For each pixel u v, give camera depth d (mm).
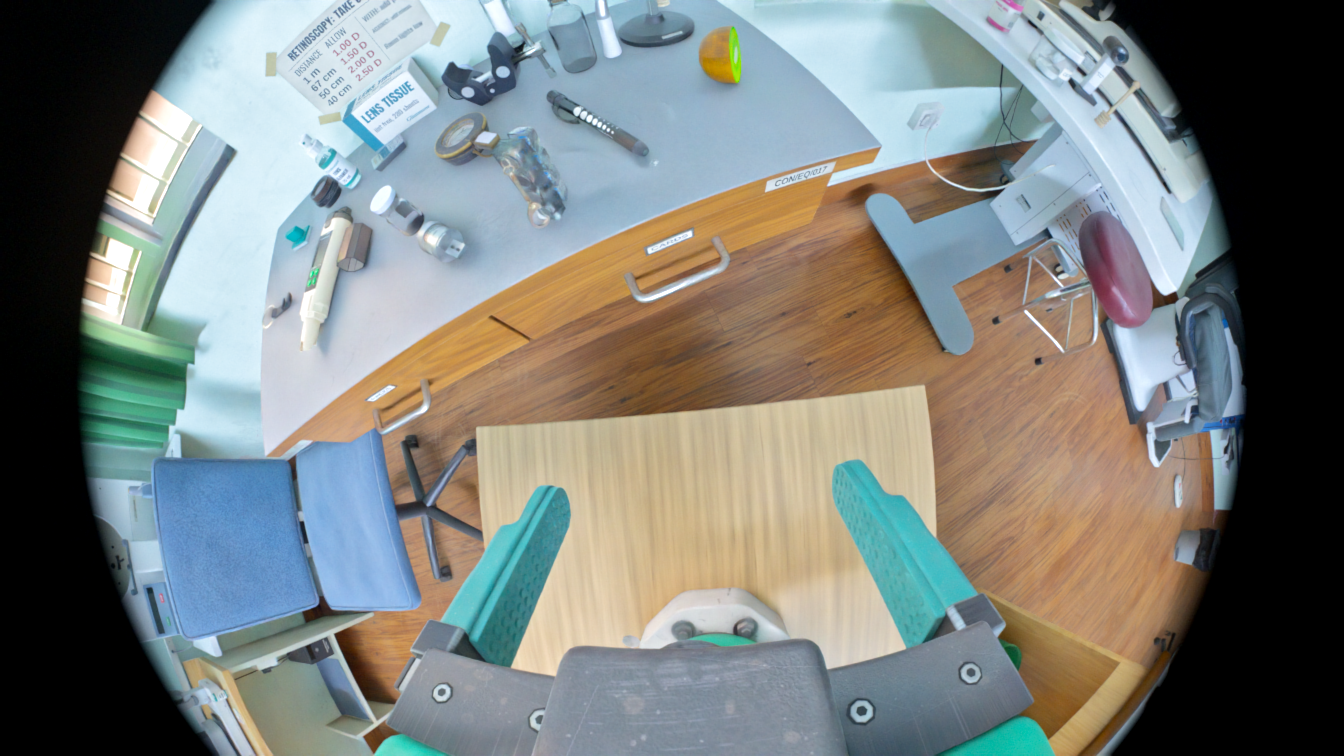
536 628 362
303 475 640
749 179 237
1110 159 170
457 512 1041
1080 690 251
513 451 405
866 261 1019
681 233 300
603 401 1045
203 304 315
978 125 777
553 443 400
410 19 220
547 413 1060
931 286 872
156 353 216
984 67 500
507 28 262
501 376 1102
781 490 361
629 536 371
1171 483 566
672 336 1054
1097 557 659
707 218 293
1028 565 746
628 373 1050
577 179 255
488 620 70
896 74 541
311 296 252
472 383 1113
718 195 241
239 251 314
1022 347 889
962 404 899
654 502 375
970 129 797
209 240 250
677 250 328
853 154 235
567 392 1064
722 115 252
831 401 370
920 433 349
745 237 352
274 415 270
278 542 516
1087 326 840
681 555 361
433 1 215
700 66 268
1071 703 262
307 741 516
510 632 77
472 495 1045
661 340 1056
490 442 411
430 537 935
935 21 378
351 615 989
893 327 973
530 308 318
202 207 204
